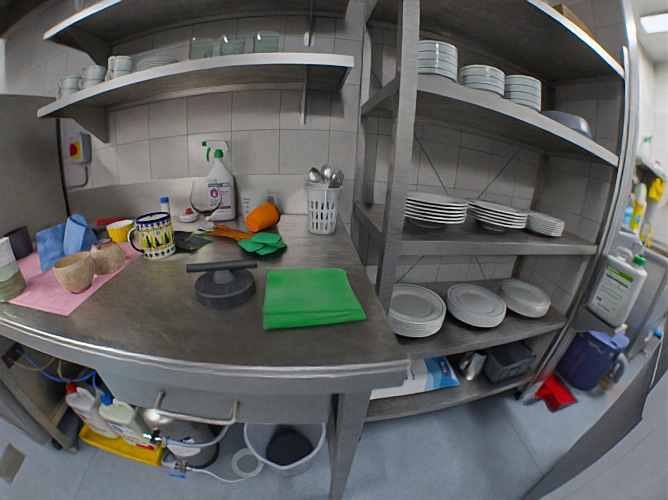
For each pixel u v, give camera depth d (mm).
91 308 288
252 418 325
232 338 292
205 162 802
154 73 435
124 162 738
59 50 435
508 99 532
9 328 179
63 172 679
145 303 331
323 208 663
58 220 672
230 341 286
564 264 873
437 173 924
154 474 568
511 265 1162
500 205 755
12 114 315
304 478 703
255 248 535
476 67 469
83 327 245
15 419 300
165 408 305
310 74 649
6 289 216
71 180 704
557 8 375
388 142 858
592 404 825
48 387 499
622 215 614
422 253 555
